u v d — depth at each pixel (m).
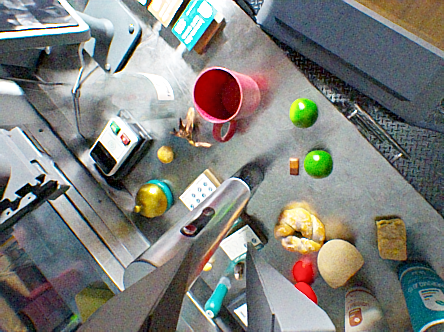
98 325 0.066
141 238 0.471
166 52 0.420
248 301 0.119
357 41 0.900
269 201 0.412
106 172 0.471
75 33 0.279
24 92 0.499
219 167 0.430
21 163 0.212
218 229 0.224
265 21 1.089
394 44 0.864
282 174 0.394
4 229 0.213
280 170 0.394
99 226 0.429
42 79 0.533
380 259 0.370
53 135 0.486
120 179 0.516
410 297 0.308
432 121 1.083
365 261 0.378
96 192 0.467
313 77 1.210
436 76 0.925
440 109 1.065
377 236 0.364
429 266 0.349
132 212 0.485
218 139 0.333
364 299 0.360
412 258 0.354
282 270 0.430
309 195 0.386
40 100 0.514
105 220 0.441
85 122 0.516
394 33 0.858
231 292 0.478
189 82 0.416
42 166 0.229
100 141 0.461
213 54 0.392
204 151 0.434
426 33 0.278
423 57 0.844
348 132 0.349
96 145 0.464
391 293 0.375
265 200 0.414
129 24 0.422
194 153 0.442
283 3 0.957
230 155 0.419
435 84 0.931
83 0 0.455
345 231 0.379
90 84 0.491
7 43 0.236
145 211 0.445
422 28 0.278
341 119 0.348
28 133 0.451
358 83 1.016
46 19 0.264
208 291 0.484
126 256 0.426
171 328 0.101
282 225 0.386
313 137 0.366
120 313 0.072
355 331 0.313
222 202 0.257
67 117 0.531
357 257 0.330
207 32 0.380
